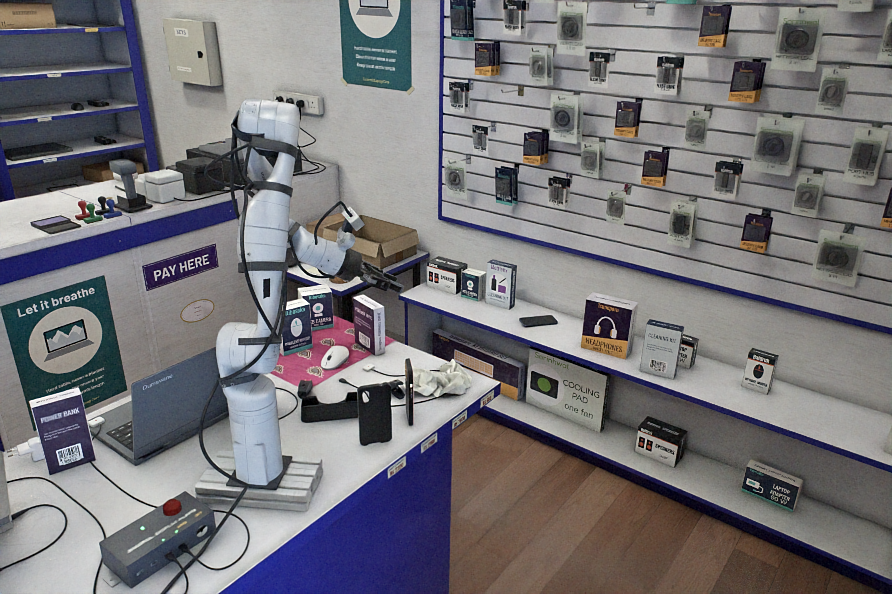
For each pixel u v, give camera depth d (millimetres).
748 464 2512
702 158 2360
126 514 1380
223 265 3082
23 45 3989
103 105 4166
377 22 3045
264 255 1277
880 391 2277
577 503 2598
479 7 2695
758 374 2370
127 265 2722
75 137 4336
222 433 1624
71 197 2895
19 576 1240
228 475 1342
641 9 2329
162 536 1255
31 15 3715
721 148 2313
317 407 1658
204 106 4000
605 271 2748
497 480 2709
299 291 2069
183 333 3009
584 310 2866
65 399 1447
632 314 2509
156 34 4057
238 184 3101
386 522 1744
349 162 3428
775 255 2329
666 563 2341
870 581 2266
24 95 4056
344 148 3418
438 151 3067
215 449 1569
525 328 2796
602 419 2834
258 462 1369
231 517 1374
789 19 2002
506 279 2907
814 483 2501
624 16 2370
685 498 2589
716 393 2376
